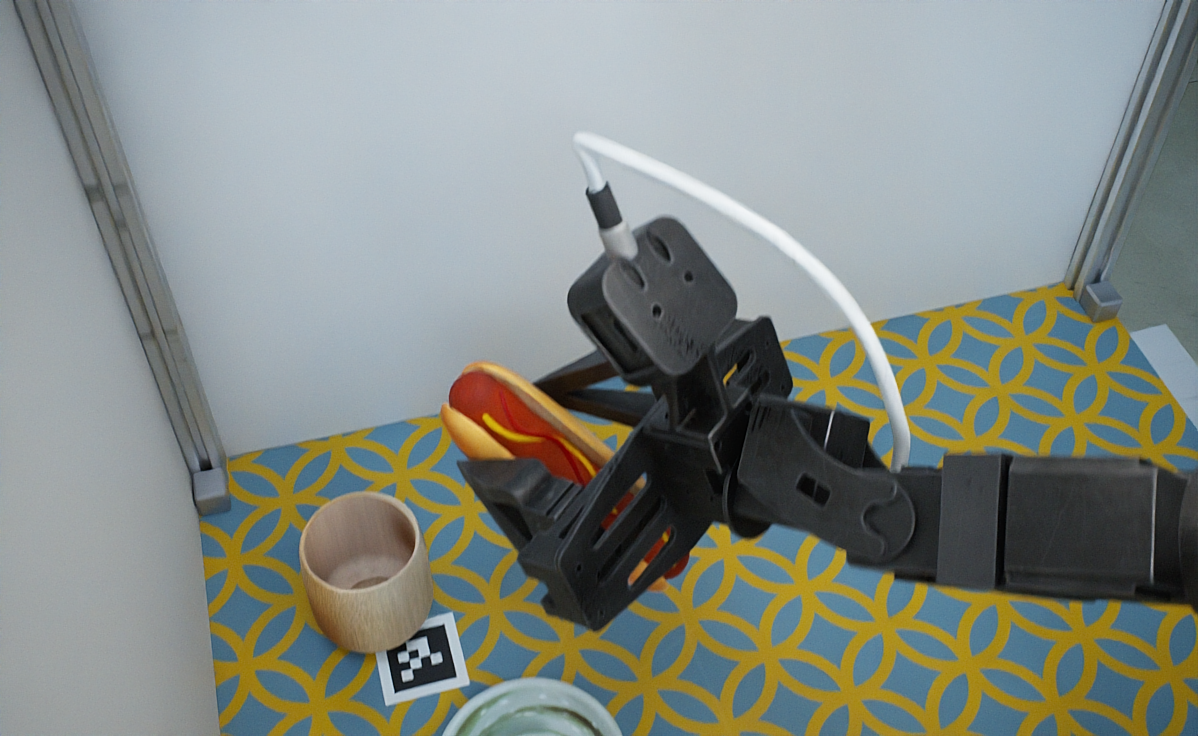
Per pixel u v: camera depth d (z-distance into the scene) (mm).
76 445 502
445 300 776
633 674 730
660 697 722
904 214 829
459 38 649
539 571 512
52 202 551
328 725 711
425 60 653
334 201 701
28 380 449
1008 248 881
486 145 702
